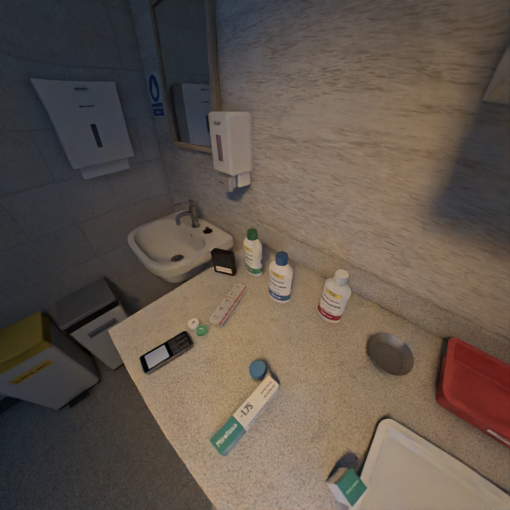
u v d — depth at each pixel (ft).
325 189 1.776
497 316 1.294
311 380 1.354
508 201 1.002
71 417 2.938
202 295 1.924
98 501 2.233
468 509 0.800
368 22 1.006
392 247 1.623
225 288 2.015
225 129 1.790
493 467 0.924
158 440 2.906
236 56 1.659
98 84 2.155
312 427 1.123
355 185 1.585
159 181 3.794
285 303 1.903
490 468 0.921
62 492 2.267
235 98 1.907
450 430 1.081
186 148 2.905
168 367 1.355
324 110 1.449
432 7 0.822
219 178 2.174
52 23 1.847
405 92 1.087
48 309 2.978
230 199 2.778
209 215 3.392
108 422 2.988
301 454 1.009
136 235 3.147
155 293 4.808
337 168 1.613
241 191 2.542
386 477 0.908
